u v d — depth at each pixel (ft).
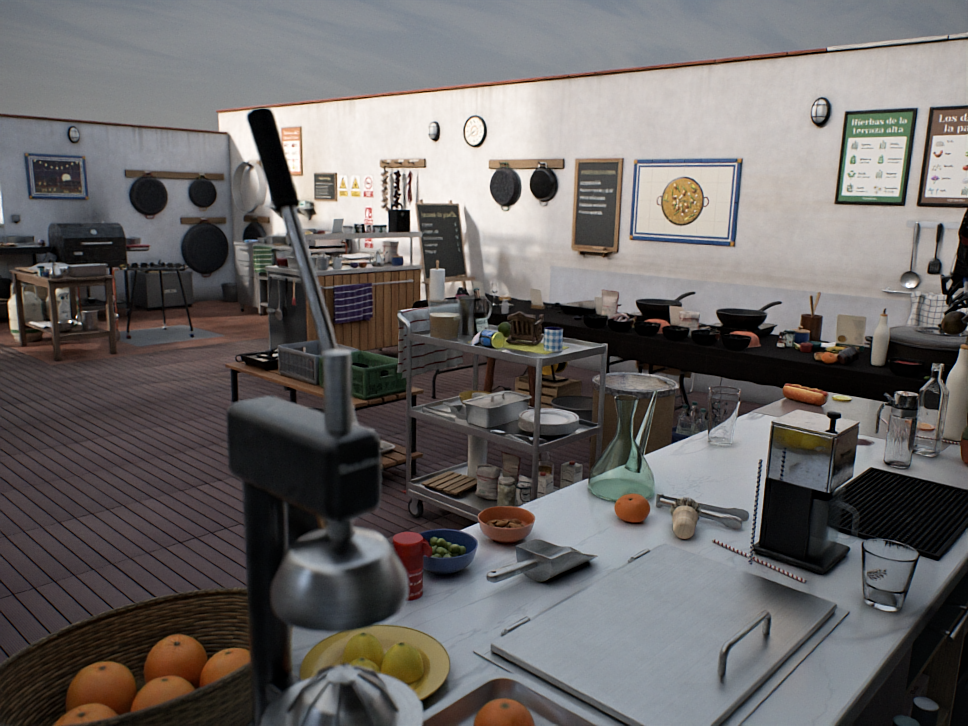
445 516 12.877
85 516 12.525
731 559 4.753
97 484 13.874
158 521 12.402
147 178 33.660
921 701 3.783
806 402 8.451
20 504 12.923
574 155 23.468
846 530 5.156
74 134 31.276
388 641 3.723
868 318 18.491
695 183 20.931
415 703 2.268
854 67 17.943
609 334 16.143
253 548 2.296
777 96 19.201
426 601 4.173
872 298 18.368
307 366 15.765
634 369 23.070
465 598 4.214
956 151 16.798
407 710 2.237
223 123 36.425
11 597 10.019
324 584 1.956
